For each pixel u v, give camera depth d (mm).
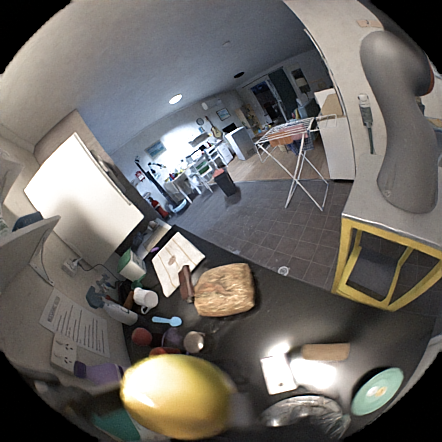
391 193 213
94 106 954
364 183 322
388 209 220
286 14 511
